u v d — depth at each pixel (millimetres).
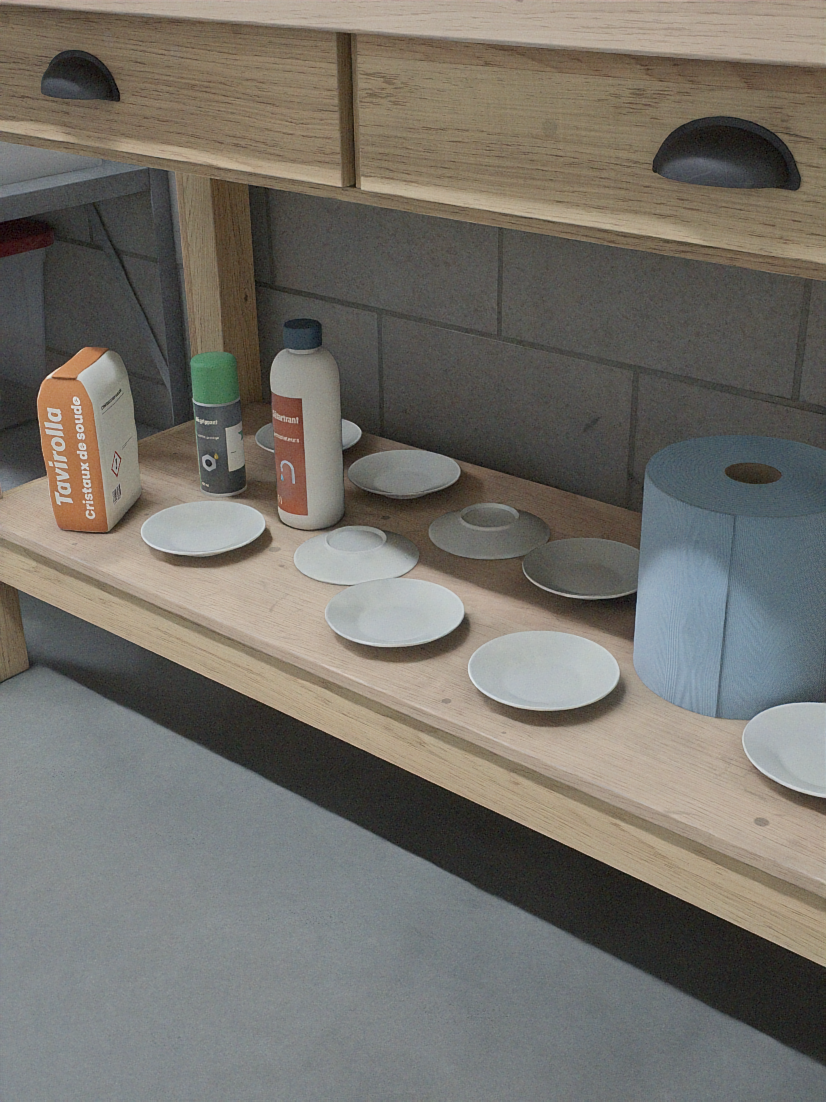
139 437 2230
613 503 1733
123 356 2264
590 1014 1261
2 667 1783
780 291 1491
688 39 818
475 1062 1212
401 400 1902
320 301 1935
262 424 1924
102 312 2258
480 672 1289
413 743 1307
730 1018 1255
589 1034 1240
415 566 1526
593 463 1731
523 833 1496
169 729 1687
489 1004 1273
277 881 1431
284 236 1935
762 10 785
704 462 1264
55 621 1934
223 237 1879
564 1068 1205
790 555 1173
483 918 1377
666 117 906
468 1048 1227
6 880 1440
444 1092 1183
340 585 1488
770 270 912
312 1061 1216
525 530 1571
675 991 1285
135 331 2221
